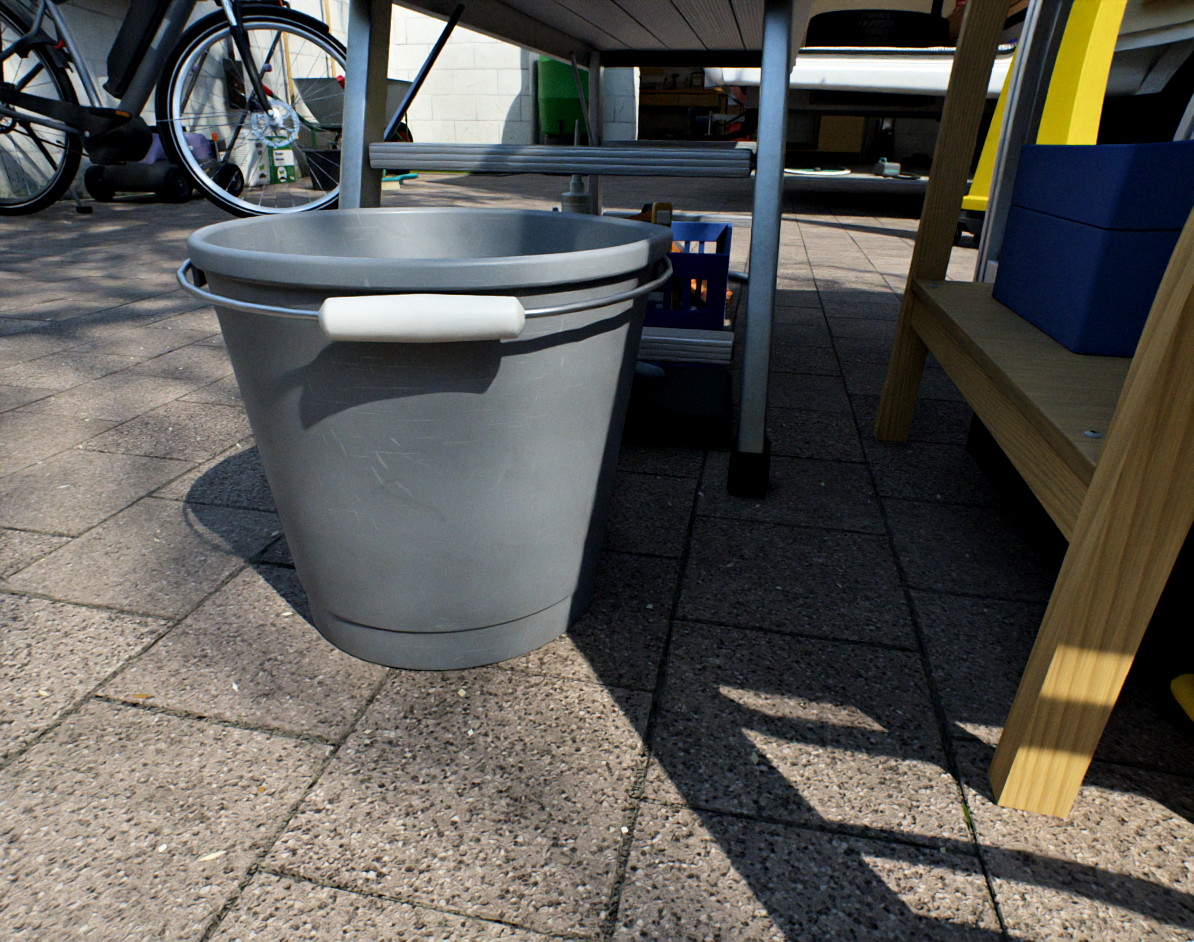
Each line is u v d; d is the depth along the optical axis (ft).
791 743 1.416
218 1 8.622
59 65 8.968
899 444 2.809
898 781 1.333
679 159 2.263
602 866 1.169
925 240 2.559
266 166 15.344
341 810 1.258
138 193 13.258
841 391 3.392
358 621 1.552
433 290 1.175
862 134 36.746
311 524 1.475
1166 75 8.851
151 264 6.331
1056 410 1.345
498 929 1.071
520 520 1.454
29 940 1.068
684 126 38.255
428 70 2.869
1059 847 1.207
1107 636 1.127
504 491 1.405
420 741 1.405
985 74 2.346
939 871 1.163
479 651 1.579
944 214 2.517
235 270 1.226
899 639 1.715
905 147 36.566
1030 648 1.687
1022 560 2.046
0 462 2.540
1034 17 3.581
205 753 1.366
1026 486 2.196
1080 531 1.129
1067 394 1.432
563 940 1.057
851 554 2.059
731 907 1.107
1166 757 1.394
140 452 2.634
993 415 1.664
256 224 1.680
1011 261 2.164
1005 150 3.791
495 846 1.200
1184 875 1.186
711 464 2.615
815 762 1.373
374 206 2.560
